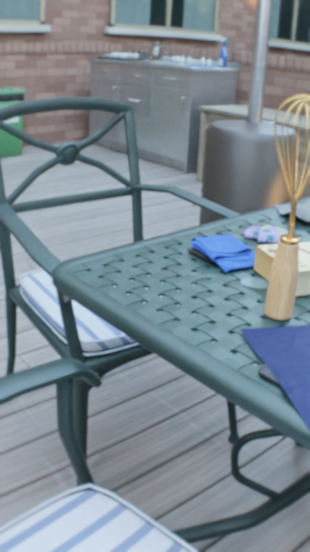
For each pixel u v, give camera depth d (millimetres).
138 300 778
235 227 1098
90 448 1506
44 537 672
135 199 1643
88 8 5860
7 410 1635
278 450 1531
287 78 4207
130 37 6372
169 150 4677
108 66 5065
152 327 706
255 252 889
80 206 3601
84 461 788
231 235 1051
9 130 1392
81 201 1540
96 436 1555
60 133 5630
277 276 717
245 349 669
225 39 4402
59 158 1484
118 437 1558
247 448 1538
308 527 1260
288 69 4167
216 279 858
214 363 635
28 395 1714
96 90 5302
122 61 4841
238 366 632
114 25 6110
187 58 4838
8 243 1431
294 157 2077
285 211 1208
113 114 5176
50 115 5475
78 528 691
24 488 1341
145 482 1396
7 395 663
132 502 1327
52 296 1334
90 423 1608
